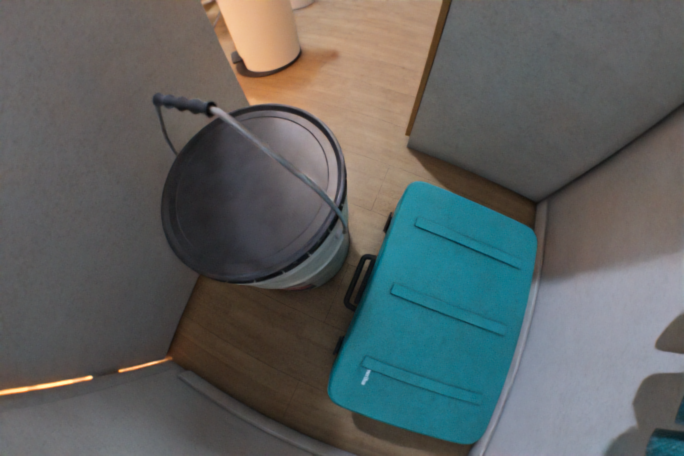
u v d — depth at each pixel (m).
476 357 0.431
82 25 0.159
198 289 0.694
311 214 0.336
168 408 0.419
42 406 0.181
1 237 0.150
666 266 0.237
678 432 0.087
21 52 0.100
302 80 0.941
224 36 1.099
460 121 0.618
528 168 0.646
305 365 0.632
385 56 0.987
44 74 0.146
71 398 0.249
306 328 0.662
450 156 0.775
